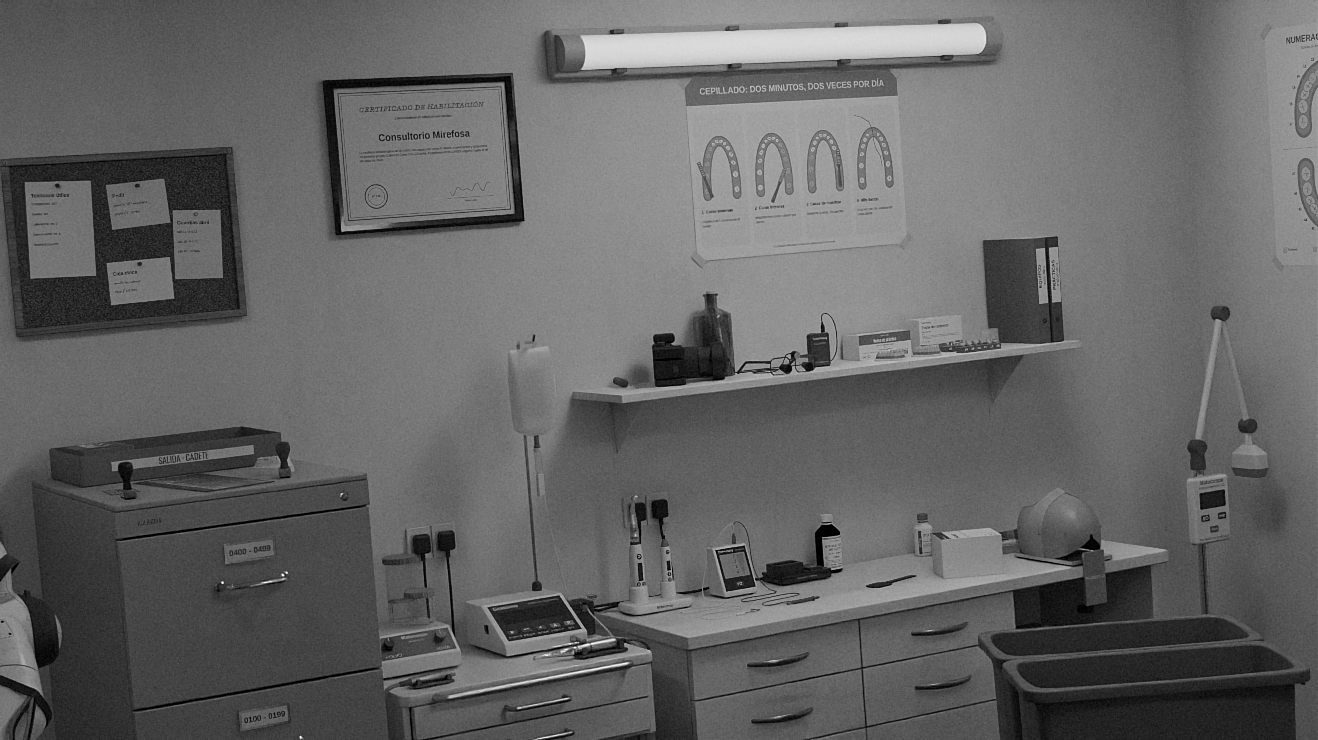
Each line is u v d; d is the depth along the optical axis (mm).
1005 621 5000
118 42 4471
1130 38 5734
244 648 3982
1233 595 5876
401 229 4761
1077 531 5087
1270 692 3908
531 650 4625
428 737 4326
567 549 4993
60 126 4420
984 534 5063
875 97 5356
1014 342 5446
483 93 4853
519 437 4927
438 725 4335
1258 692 3905
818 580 5143
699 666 4618
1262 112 5606
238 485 4026
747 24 5146
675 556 5128
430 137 4796
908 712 4879
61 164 4415
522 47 4903
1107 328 5726
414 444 4807
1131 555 5168
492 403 4893
